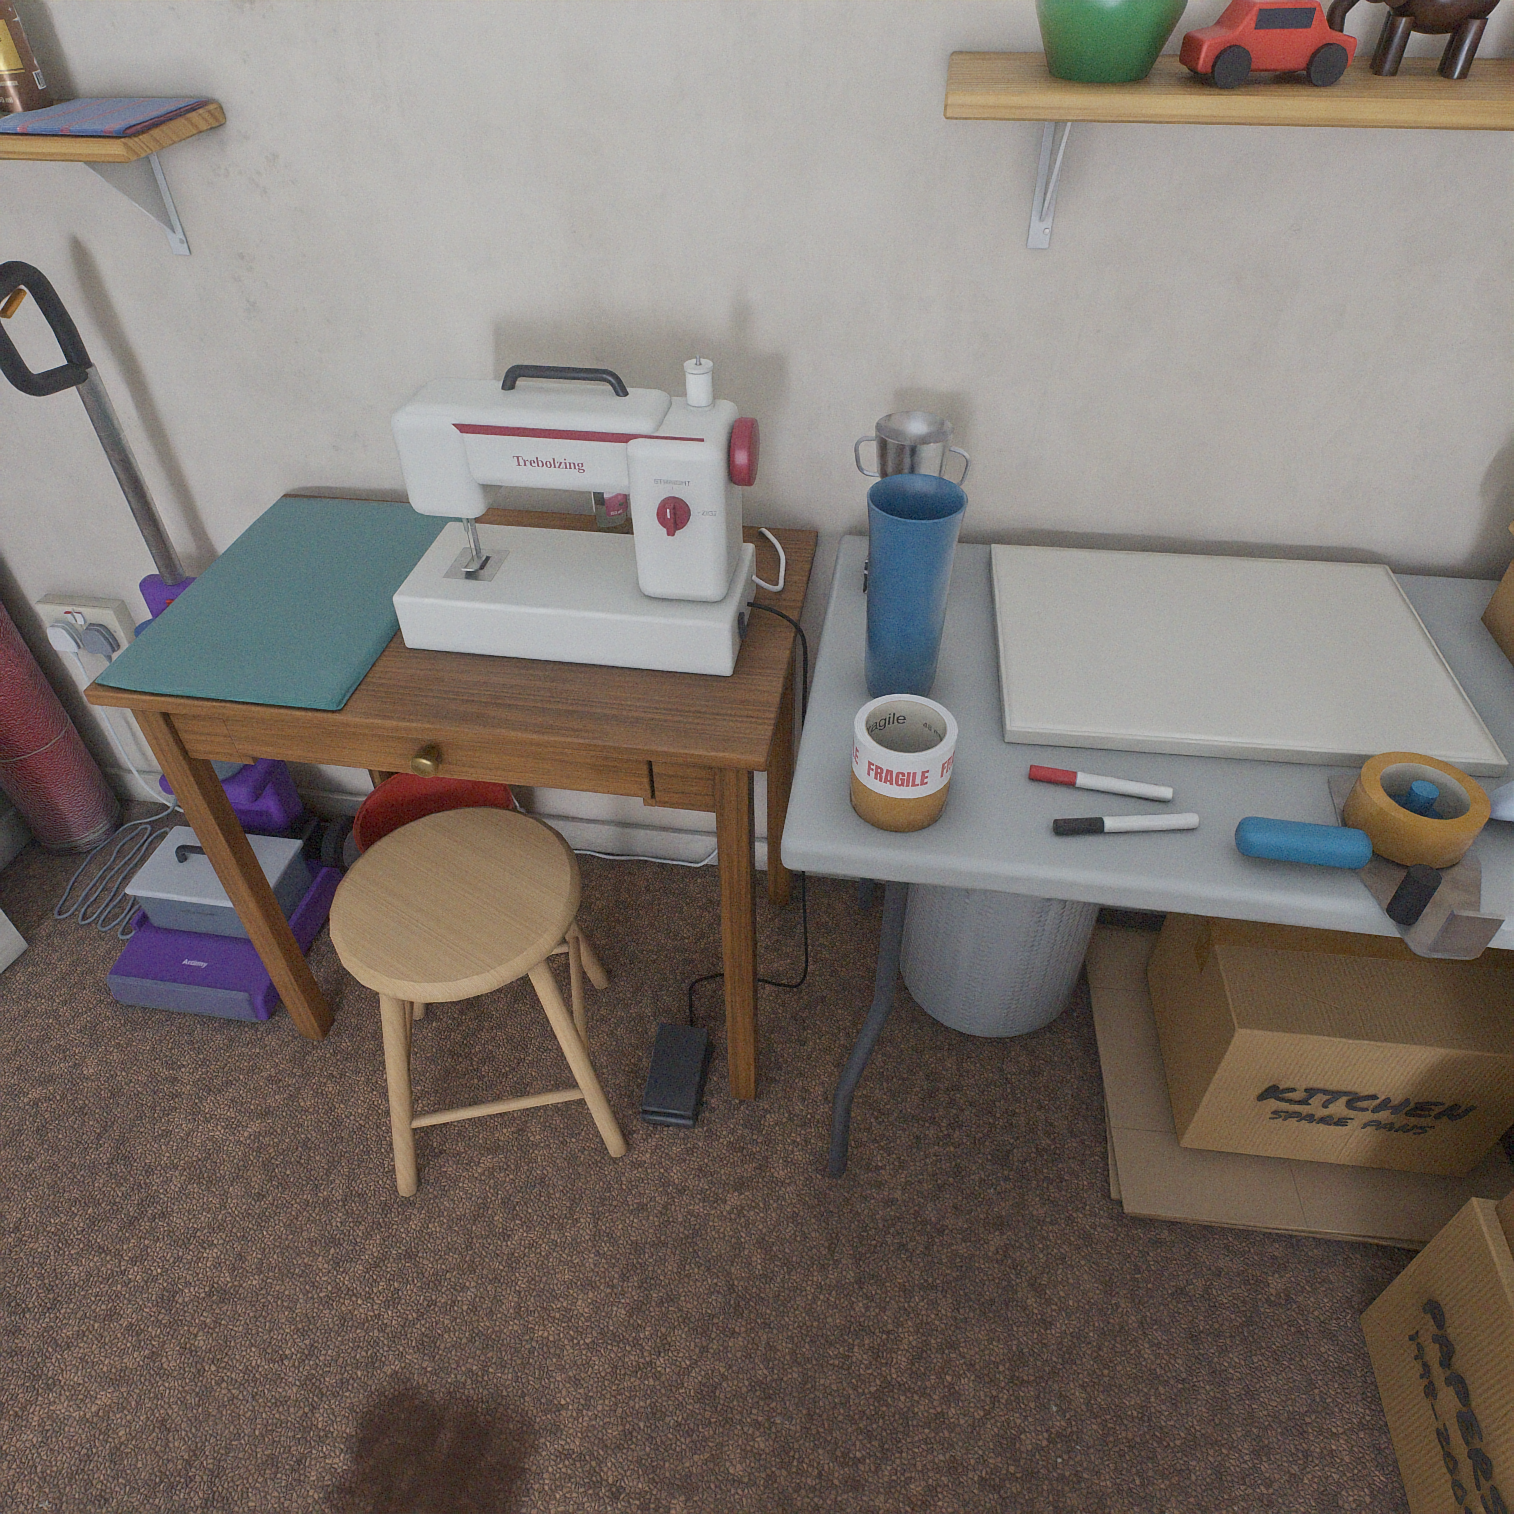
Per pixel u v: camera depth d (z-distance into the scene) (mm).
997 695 1186
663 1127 1592
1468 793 983
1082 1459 1265
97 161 1122
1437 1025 1337
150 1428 1301
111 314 1455
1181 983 1567
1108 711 1131
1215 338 1248
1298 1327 1372
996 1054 1679
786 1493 1243
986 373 1318
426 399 1121
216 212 1338
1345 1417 1295
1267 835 960
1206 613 1267
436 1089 1645
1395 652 1204
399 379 1450
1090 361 1288
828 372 1349
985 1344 1361
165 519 1674
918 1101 1619
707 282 1299
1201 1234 1463
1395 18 946
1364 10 1029
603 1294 1413
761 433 1418
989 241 1218
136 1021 1745
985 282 1248
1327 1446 1272
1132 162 1144
